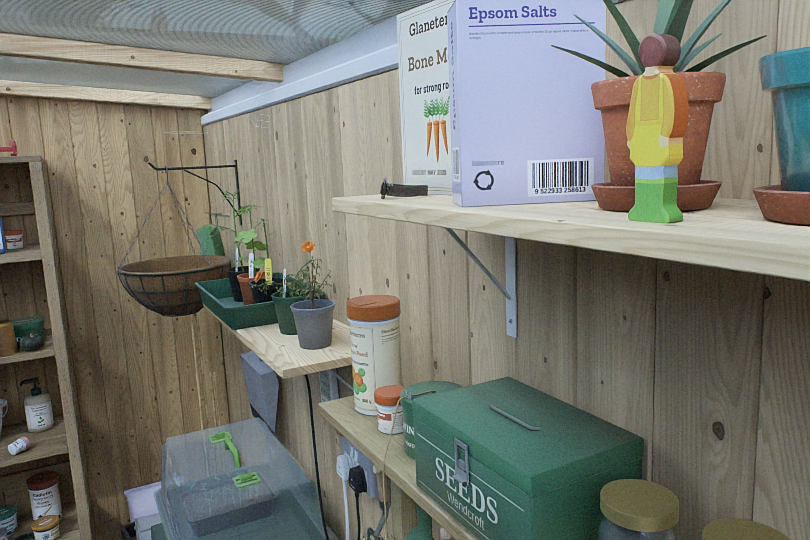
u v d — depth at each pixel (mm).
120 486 2726
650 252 417
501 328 973
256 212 2112
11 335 2174
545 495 666
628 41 524
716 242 374
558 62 629
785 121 409
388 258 1285
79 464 2300
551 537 678
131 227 2618
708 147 630
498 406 835
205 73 1723
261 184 2023
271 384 2024
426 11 828
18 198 2419
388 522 1441
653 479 742
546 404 835
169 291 2067
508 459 690
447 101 814
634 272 731
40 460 2567
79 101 2486
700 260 385
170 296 2080
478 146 637
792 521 598
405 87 891
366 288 1397
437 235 1107
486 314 1004
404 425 981
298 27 1376
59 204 2486
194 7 1234
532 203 651
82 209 2525
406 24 870
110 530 2729
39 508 2450
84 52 1576
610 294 767
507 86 629
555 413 805
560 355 860
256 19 1316
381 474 1170
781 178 427
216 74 1735
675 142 439
